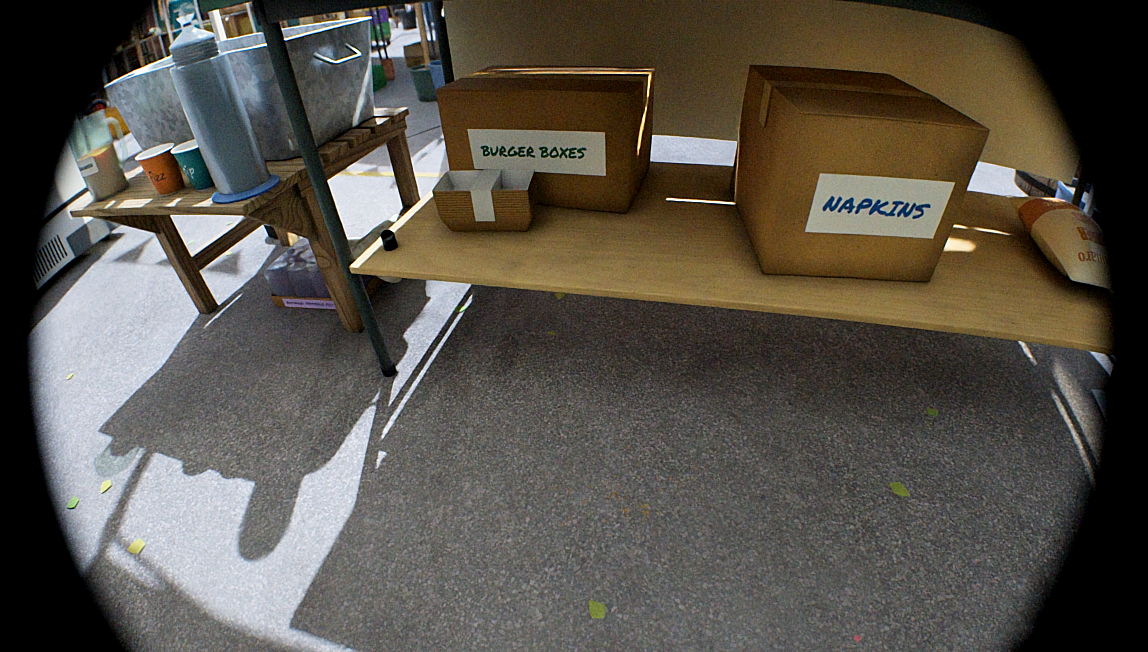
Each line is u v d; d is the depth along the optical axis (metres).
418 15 2.882
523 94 0.903
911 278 0.766
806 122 0.635
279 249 1.591
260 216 0.861
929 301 0.728
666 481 0.842
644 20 1.069
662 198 1.052
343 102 1.055
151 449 0.923
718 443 0.901
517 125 0.948
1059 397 0.930
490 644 0.645
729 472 0.850
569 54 1.157
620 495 0.824
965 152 0.622
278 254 1.563
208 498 0.833
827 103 0.665
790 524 0.766
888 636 0.615
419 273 0.849
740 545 0.744
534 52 1.169
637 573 0.718
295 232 0.959
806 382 1.014
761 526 0.767
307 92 0.932
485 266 0.855
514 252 0.890
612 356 1.102
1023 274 0.785
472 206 0.911
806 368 1.047
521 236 0.938
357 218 1.746
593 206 1.007
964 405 0.937
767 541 0.746
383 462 0.895
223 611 0.671
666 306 1.244
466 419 0.971
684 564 0.725
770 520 0.774
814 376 1.026
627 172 0.937
